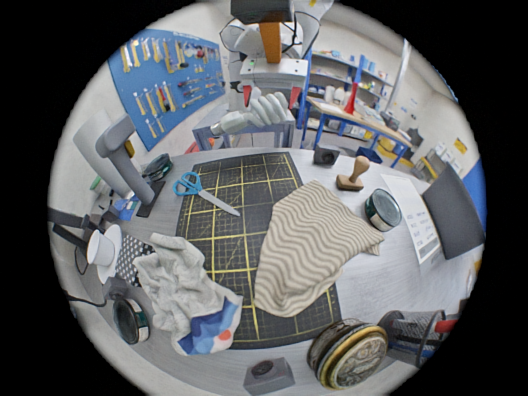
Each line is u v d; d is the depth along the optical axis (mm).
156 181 250
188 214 196
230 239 175
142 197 188
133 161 233
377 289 127
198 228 183
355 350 53
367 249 160
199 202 209
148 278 107
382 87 1174
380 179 251
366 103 1610
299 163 264
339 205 206
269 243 162
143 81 264
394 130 851
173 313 94
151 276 119
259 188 223
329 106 905
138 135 449
